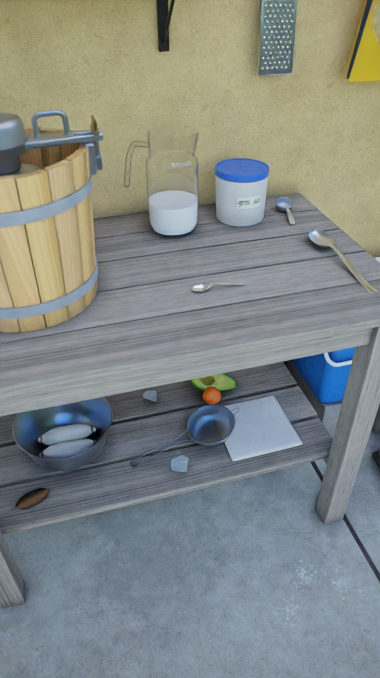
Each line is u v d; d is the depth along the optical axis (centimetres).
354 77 122.3
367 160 143.5
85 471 131.8
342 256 110.4
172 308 98.4
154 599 128.6
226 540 141.6
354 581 131.2
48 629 122.7
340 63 124.9
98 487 127.8
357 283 105.3
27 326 92.3
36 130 85.1
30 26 103.2
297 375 171.9
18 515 121.5
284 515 147.6
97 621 124.3
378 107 134.7
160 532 143.9
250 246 118.0
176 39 112.2
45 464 124.9
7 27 102.2
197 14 110.2
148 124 121.9
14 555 138.5
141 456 134.4
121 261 113.3
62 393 91.6
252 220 125.7
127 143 123.2
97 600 128.5
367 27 115.6
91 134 86.9
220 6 110.4
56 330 93.4
